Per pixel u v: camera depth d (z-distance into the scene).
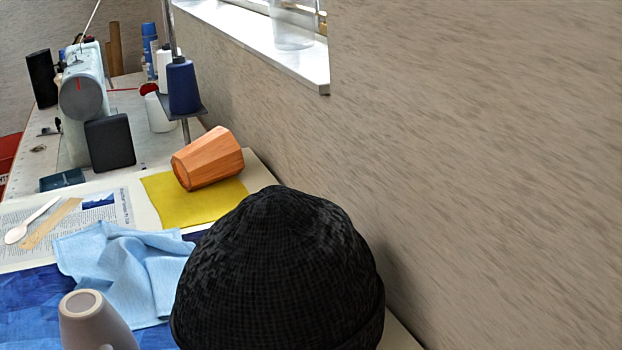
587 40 0.234
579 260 0.271
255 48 0.779
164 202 0.778
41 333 0.503
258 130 0.908
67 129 1.121
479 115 0.343
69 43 2.448
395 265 0.516
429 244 0.444
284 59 0.696
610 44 0.218
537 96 0.284
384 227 0.523
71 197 0.814
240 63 0.928
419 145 0.427
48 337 0.497
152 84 1.672
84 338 0.415
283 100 0.741
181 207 0.762
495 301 0.363
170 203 0.775
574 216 0.272
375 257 0.559
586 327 0.267
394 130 0.462
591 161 0.251
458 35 0.344
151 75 1.865
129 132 1.132
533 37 0.275
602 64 0.228
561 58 0.257
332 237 0.422
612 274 0.243
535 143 0.295
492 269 0.361
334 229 0.429
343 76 0.537
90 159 1.167
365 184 0.544
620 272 0.236
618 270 0.238
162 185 0.834
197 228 0.706
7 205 0.801
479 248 0.373
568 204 0.275
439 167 0.405
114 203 0.788
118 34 2.170
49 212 0.771
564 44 0.252
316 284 0.397
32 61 1.599
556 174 0.282
